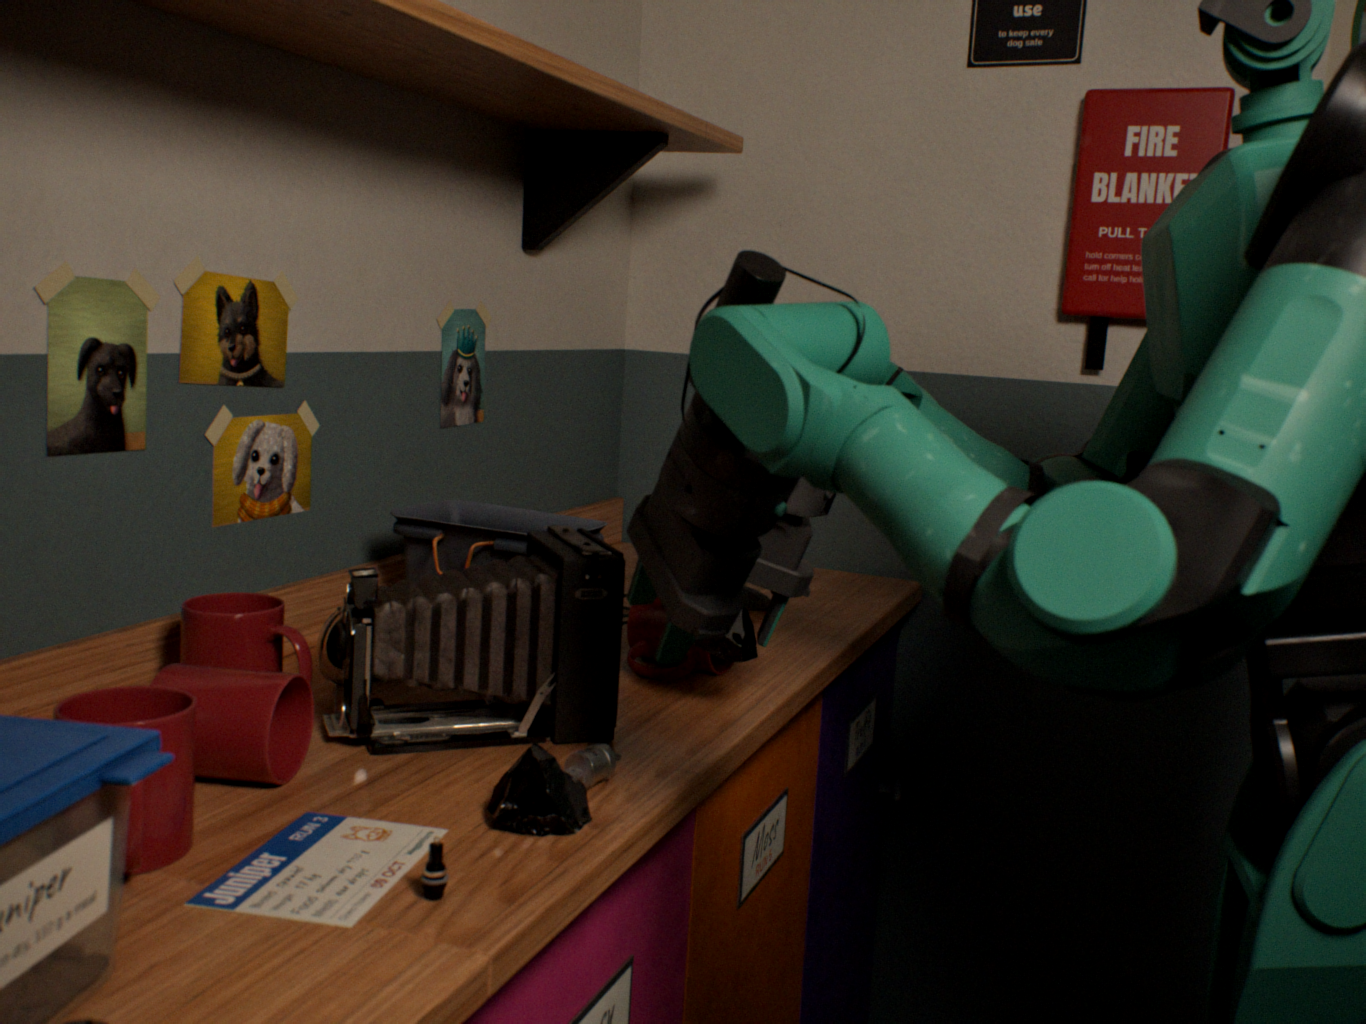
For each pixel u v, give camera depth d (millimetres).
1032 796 1907
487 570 1157
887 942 2009
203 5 1073
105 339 1092
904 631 1947
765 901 1407
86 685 1092
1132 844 1866
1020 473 1148
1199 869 1838
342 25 1106
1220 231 827
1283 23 862
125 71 1087
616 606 1114
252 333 1254
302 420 1334
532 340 1770
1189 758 1826
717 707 1247
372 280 1422
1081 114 1785
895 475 732
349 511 1427
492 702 1192
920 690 1948
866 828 1864
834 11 1885
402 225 1463
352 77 1357
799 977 1583
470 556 1304
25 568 1046
